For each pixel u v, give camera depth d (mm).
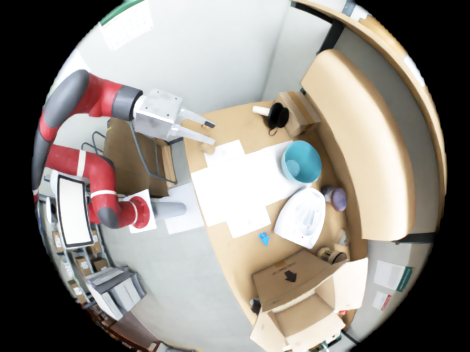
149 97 204
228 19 349
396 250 172
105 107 140
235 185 559
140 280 1052
